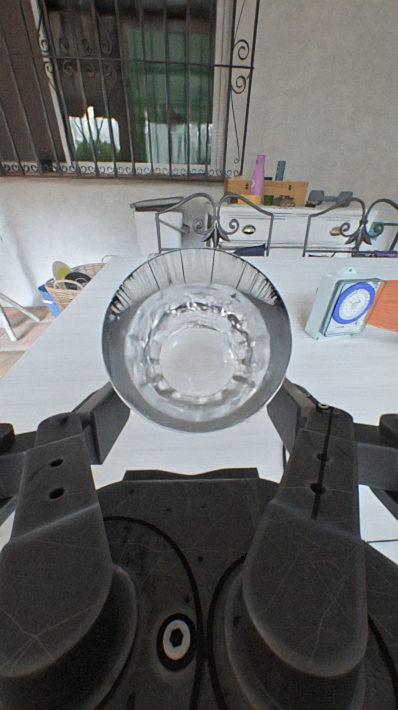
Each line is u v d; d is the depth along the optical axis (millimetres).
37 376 308
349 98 1577
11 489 69
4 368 1493
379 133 1696
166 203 1470
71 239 1952
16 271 2063
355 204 1954
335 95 1564
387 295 569
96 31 1240
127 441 233
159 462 216
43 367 323
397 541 170
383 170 1829
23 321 2006
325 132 1673
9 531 170
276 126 1637
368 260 867
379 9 1359
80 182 1738
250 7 1326
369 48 1449
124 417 113
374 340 401
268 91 1532
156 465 214
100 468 210
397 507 63
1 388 288
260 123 1622
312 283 637
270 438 239
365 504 190
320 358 354
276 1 1319
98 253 2030
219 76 1604
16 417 253
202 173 1758
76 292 1388
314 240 1482
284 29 1382
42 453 51
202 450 227
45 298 1931
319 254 1577
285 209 1358
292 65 1471
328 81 1523
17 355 1609
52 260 2034
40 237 1926
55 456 50
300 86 1529
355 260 862
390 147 1747
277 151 1717
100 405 87
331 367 337
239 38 1391
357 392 296
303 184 1542
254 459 220
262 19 1355
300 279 663
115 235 1960
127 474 54
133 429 245
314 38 1411
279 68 1475
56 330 405
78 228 1910
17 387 291
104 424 90
